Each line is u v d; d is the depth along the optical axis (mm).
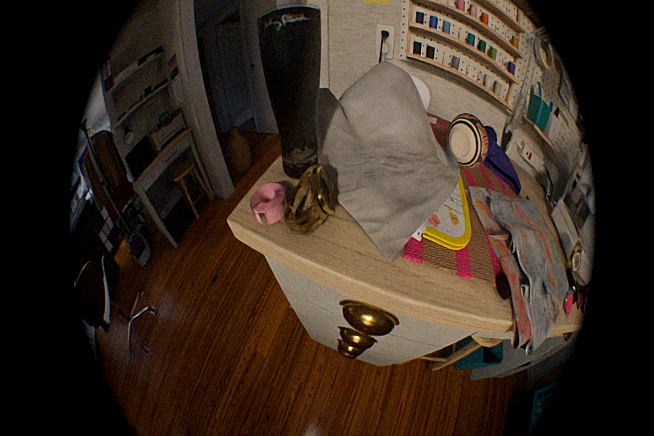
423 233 147
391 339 289
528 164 319
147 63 414
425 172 210
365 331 213
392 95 243
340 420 558
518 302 87
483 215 166
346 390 659
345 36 434
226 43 1870
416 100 242
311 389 662
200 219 1386
